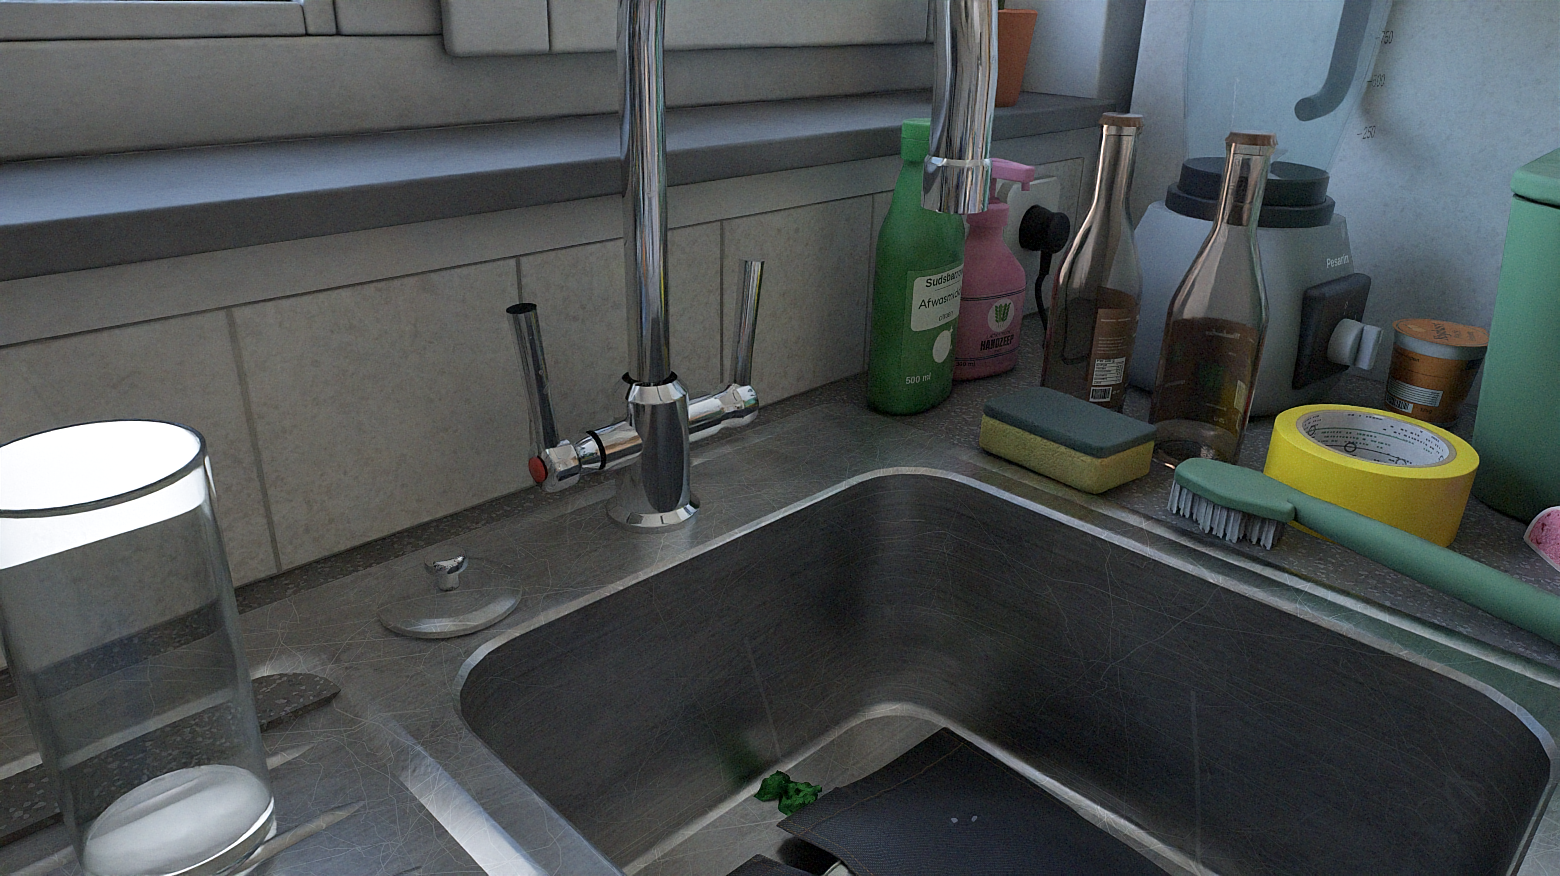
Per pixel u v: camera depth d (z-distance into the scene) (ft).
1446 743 1.585
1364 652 1.647
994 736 2.217
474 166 1.749
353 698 1.446
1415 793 1.633
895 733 2.259
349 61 1.997
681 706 1.903
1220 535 1.936
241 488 1.646
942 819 1.918
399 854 1.212
